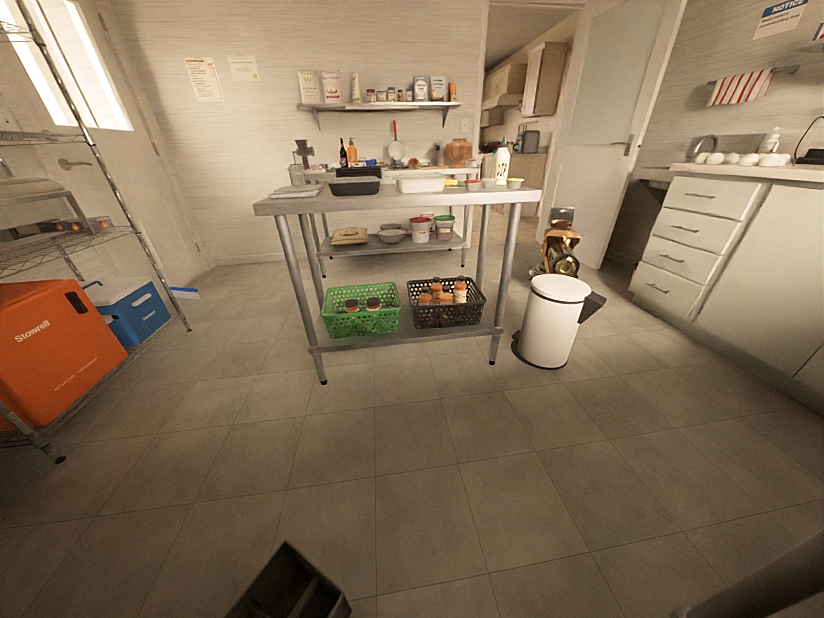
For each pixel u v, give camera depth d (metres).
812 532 0.778
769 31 1.496
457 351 1.545
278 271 2.661
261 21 2.020
